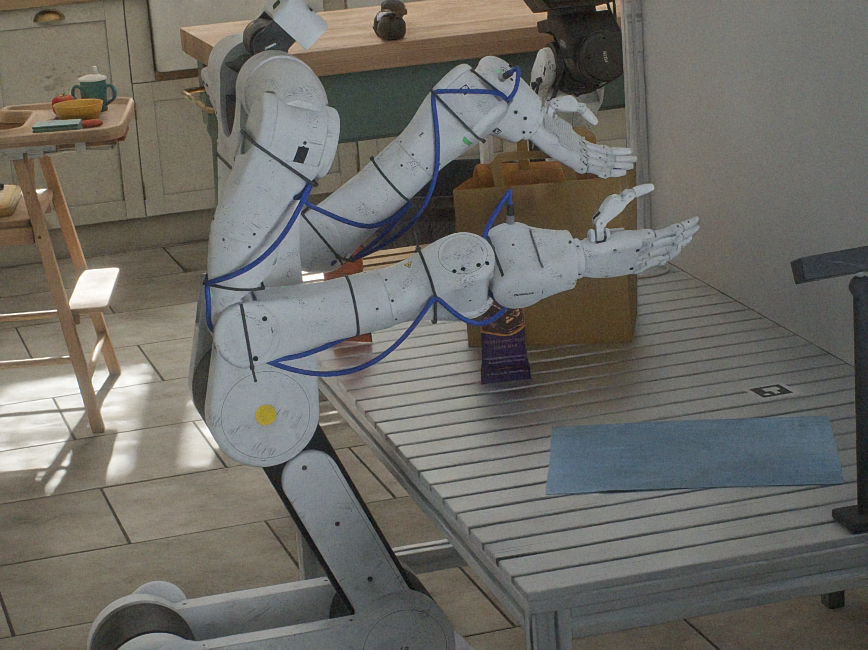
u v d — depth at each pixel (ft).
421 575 14.922
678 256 12.947
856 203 10.554
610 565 8.556
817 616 13.794
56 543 16.026
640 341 11.533
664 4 12.609
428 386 11.024
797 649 13.341
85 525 16.351
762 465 9.527
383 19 18.452
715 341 11.434
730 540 8.756
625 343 11.516
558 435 10.118
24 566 15.621
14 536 16.231
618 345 11.490
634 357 11.258
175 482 17.157
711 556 8.572
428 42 18.446
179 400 19.263
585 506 9.208
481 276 9.503
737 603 8.630
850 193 10.602
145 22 24.337
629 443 9.937
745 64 11.608
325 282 9.544
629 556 8.651
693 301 12.225
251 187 9.232
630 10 12.951
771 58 11.276
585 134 11.834
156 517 16.420
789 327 11.526
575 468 9.662
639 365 11.116
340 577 10.490
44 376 20.305
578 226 11.399
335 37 18.887
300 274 10.031
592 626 8.482
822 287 11.060
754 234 11.805
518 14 19.486
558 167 11.897
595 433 10.108
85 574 15.388
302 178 9.248
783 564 8.607
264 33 9.806
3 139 17.940
